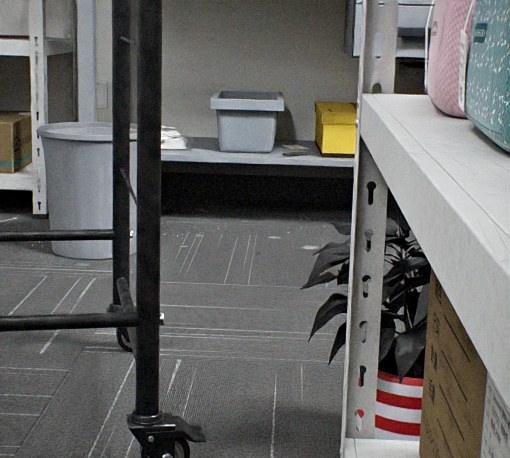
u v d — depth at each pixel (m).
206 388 1.560
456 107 0.769
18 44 2.693
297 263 2.363
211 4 3.041
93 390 1.540
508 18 0.554
